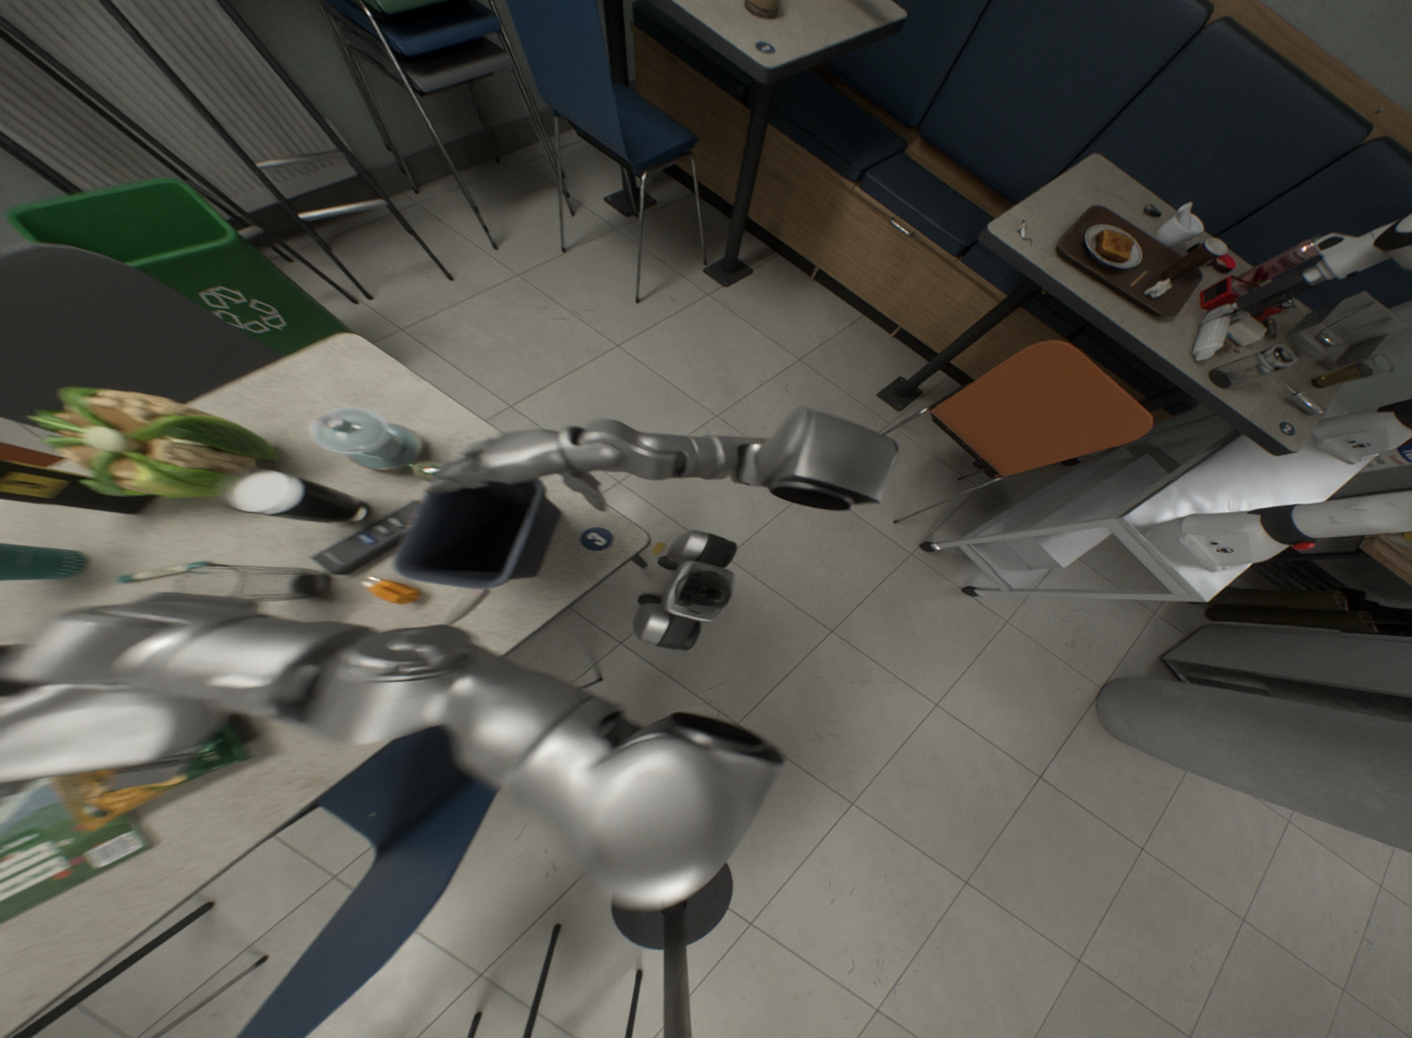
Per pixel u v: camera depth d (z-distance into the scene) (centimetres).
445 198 141.0
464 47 101.5
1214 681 138.2
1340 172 86.7
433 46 93.8
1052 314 119.5
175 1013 86.2
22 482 35.0
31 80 79.7
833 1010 107.5
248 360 59.7
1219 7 80.8
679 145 107.5
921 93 113.4
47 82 80.9
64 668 13.9
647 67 128.9
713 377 144.0
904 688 130.8
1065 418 74.3
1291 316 89.0
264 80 97.9
